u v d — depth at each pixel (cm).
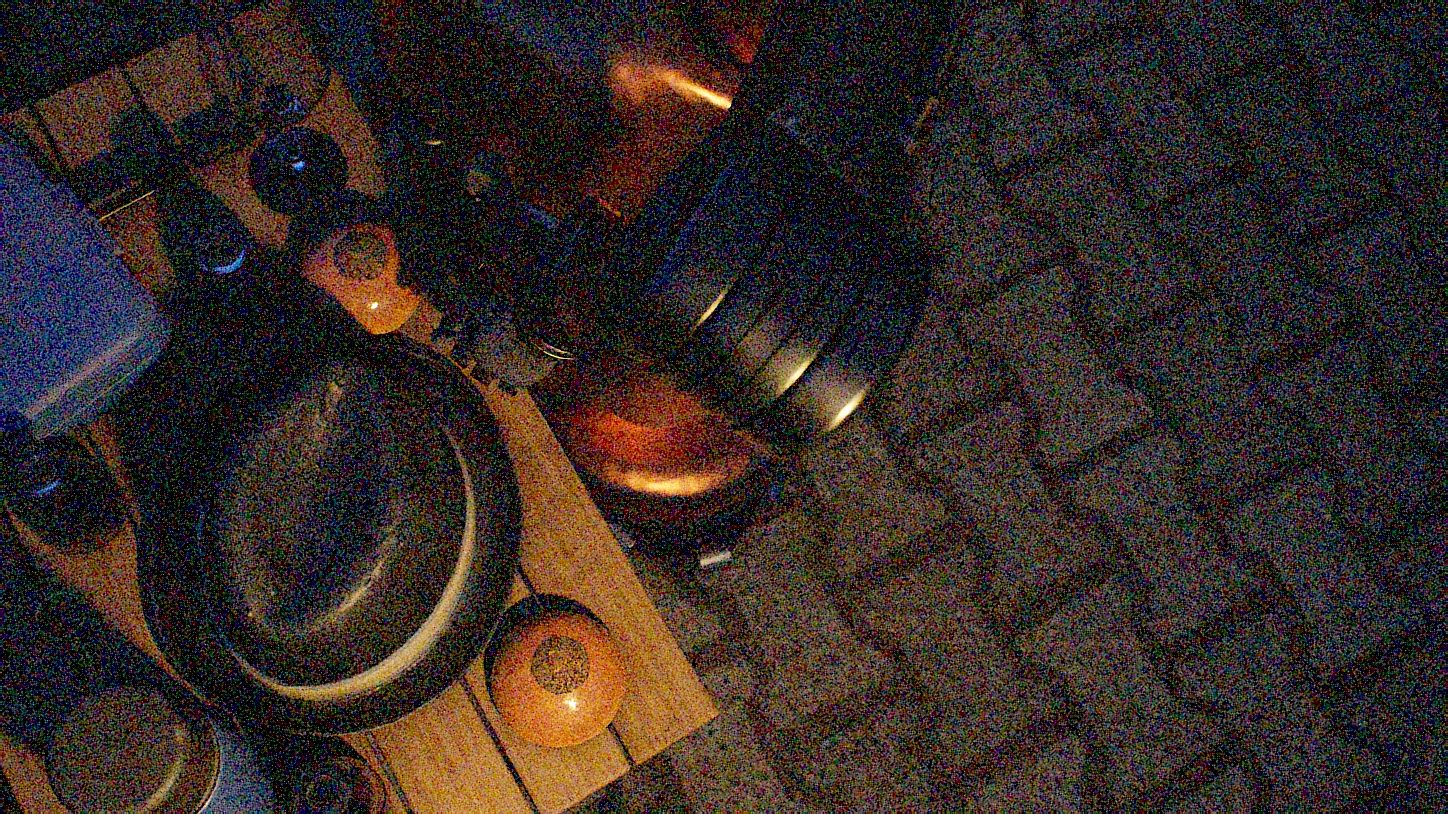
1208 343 182.3
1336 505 177.5
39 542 105.0
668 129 93.1
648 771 159.5
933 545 170.8
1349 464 179.1
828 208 53.0
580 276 74.8
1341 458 179.3
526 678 101.7
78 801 75.2
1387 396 182.9
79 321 102.6
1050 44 193.4
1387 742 168.9
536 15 90.2
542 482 110.2
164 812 77.4
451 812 102.2
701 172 53.1
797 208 52.2
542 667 101.7
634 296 52.1
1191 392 180.0
